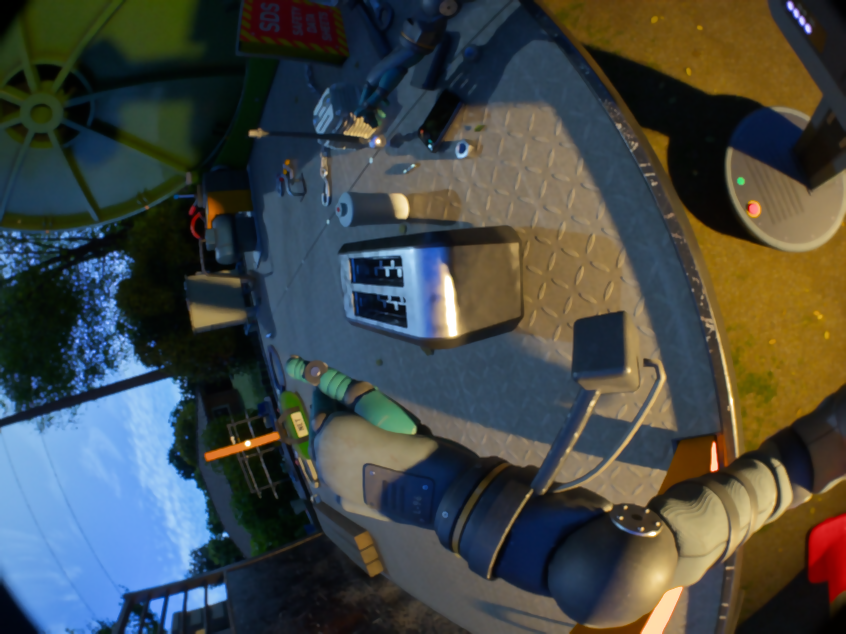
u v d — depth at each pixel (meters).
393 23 0.576
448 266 0.371
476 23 0.425
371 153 0.722
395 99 0.621
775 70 0.511
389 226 0.713
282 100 1.200
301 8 0.651
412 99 0.582
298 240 1.197
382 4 0.540
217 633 0.831
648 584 0.080
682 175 0.931
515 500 0.128
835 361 0.546
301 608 1.083
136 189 1.583
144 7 0.607
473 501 0.138
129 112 1.050
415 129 0.592
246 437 6.977
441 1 0.325
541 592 0.118
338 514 1.550
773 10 0.099
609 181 0.347
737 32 0.559
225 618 1.049
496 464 0.157
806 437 0.139
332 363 1.123
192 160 1.653
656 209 0.310
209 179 1.642
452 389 0.645
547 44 0.351
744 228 0.743
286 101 1.158
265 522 5.559
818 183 0.401
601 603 0.084
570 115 0.362
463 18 0.440
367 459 0.168
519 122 0.422
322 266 1.043
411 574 1.032
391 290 0.422
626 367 0.097
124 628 0.675
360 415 0.187
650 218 0.318
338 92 0.631
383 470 0.164
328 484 0.184
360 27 0.674
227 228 1.659
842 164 0.247
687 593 0.283
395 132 0.641
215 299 1.913
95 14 0.469
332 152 0.875
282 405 1.570
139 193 1.634
